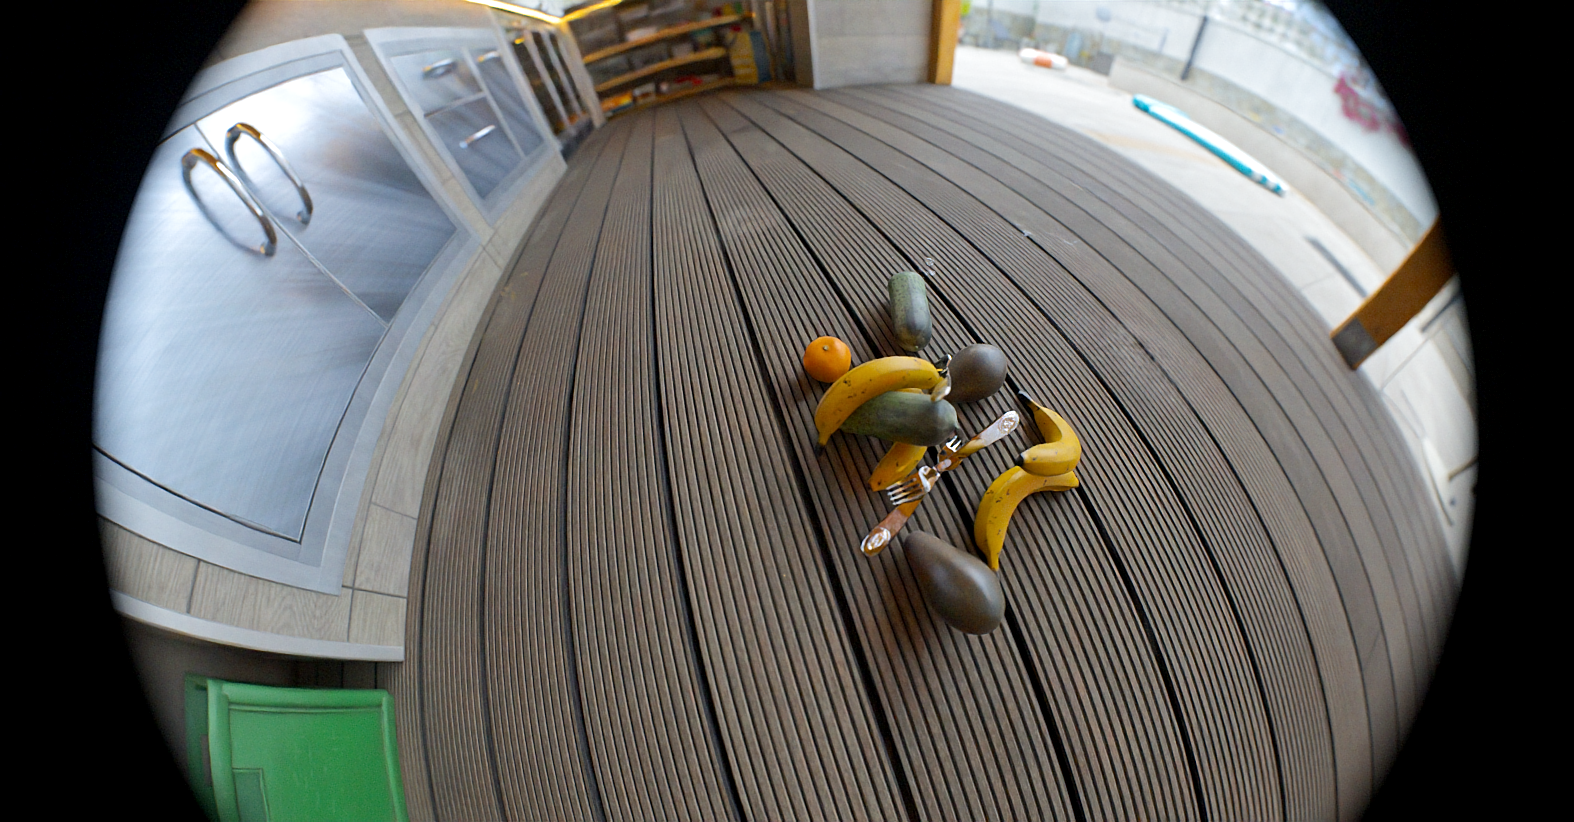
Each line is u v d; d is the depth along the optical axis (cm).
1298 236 59.4
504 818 20.6
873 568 31.7
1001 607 22.8
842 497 35.8
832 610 30.3
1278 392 31.0
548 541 37.2
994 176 70.9
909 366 31.9
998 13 541.5
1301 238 58.7
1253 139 129.8
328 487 26.5
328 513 25.7
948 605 24.0
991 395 36.4
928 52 137.9
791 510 35.6
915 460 33.7
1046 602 27.2
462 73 54.2
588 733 26.0
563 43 138.8
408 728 24.9
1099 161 79.7
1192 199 67.4
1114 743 18.9
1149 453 32.0
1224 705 16.3
